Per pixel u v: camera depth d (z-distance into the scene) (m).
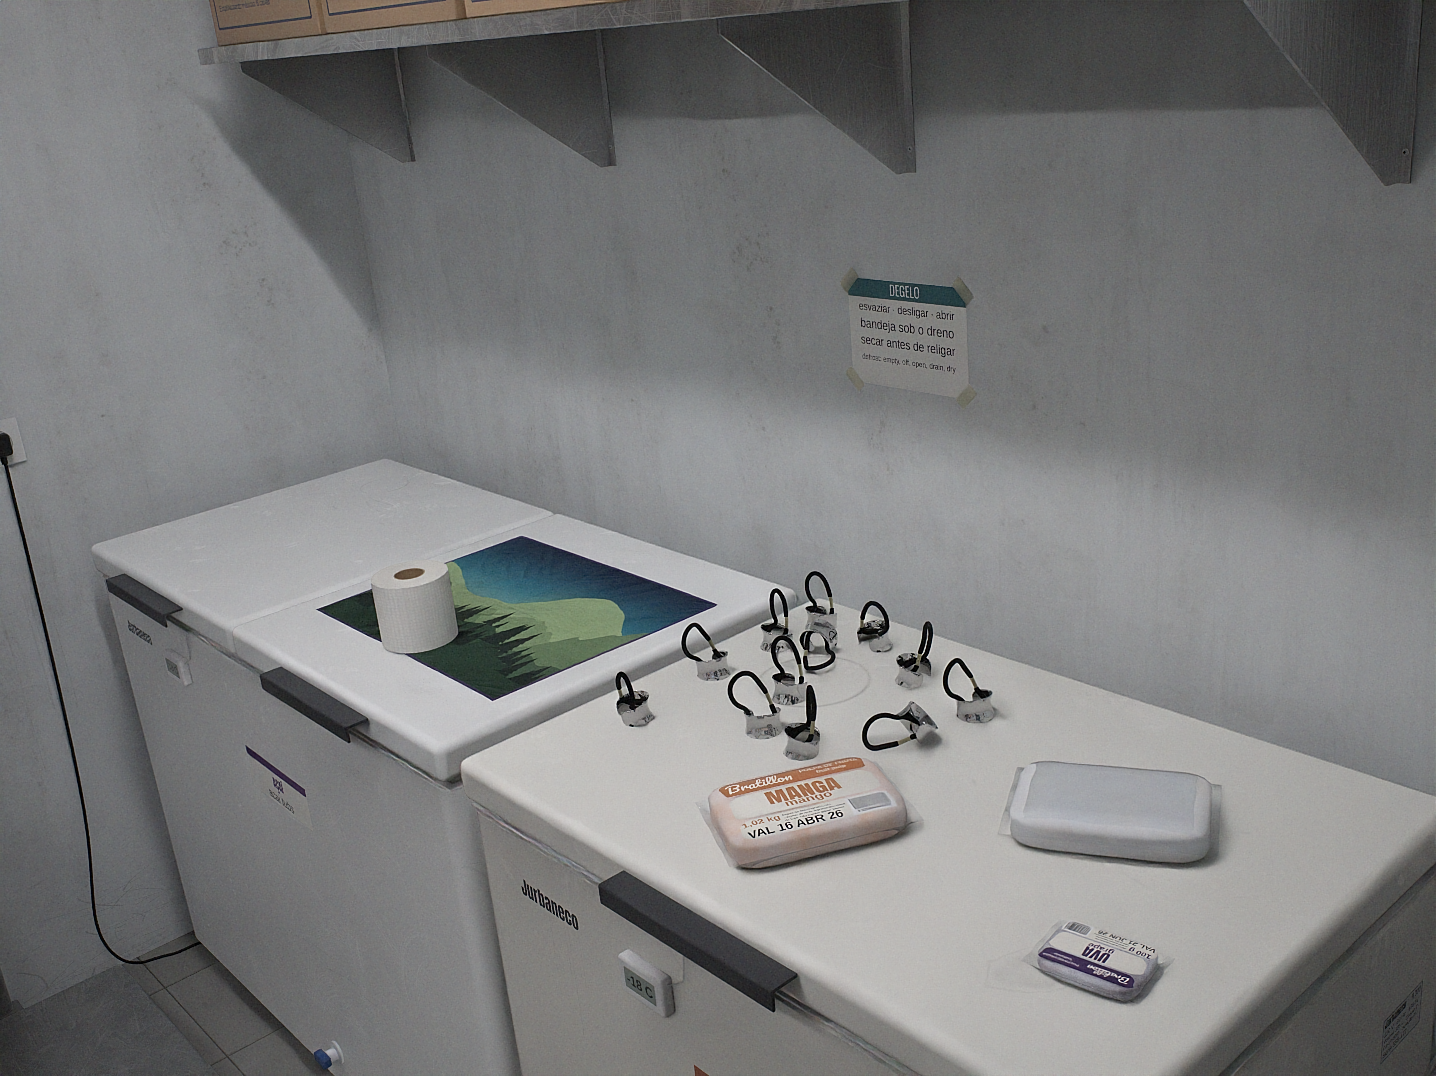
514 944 1.782
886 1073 1.272
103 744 2.860
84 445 2.721
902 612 2.126
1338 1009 1.341
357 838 2.081
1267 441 1.601
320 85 2.628
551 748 1.742
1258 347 1.576
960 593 2.025
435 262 2.831
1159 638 1.791
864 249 1.969
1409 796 1.474
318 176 2.924
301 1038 2.589
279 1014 2.649
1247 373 1.595
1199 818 1.404
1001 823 1.496
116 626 2.701
